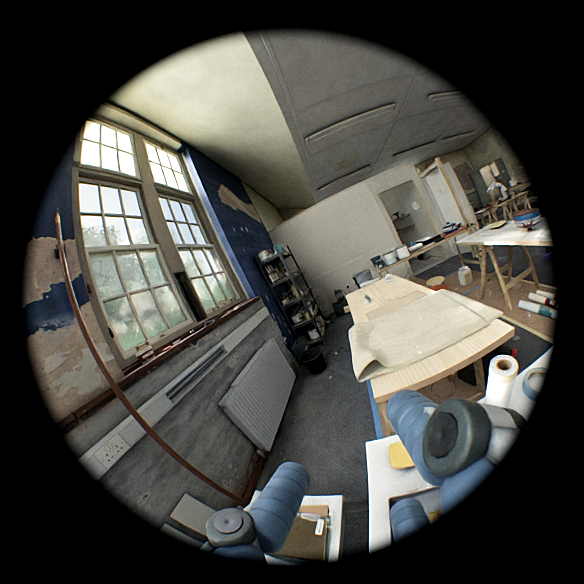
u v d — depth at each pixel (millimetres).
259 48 526
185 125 1426
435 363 439
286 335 2463
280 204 6025
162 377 750
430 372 423
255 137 1948
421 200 2798
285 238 3748
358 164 3591
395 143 2847
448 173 2043
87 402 333
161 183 1410
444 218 2660
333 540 190
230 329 1474
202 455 681
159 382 720
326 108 1498
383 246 3240
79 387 342
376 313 1063
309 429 1200
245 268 2198
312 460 891
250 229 2933
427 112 1658
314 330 2636
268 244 3508
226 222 2208
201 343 1122
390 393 457
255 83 926
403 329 725
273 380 1518
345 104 1466
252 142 2084
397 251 1925
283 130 1778
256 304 2078
